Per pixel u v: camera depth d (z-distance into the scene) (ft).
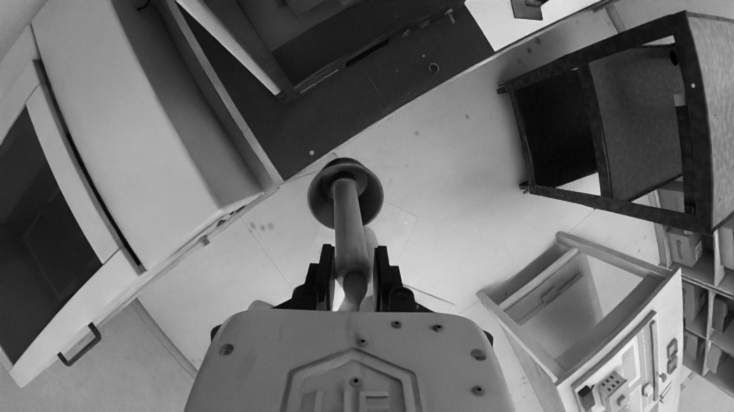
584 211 5.291
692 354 5.541
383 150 4.663
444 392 0.246
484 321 5.411
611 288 5.751
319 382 0.252
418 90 1.865
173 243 1.405
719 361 4.800
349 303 2.017
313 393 0.240
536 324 4.680
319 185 0.990
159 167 1.331
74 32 1.104
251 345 0.283
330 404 0.231
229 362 0.260
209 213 1.404
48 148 1.141
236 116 1.764
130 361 3.648
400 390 0.250
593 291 4.887
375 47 1.665
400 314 0.347
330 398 0.237
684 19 1.308
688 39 1.355
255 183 2.147
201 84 2.069
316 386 0.247
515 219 5.122
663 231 5.342
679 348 3.034
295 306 0.414
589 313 4.828
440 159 4.787
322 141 1.854
